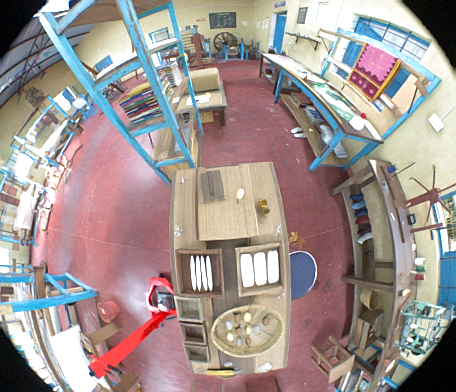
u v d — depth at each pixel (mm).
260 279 467
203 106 1338
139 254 1168
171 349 701
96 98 312
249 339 334
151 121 605
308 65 1403
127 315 848
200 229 539
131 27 122
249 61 3337
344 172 1396
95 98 309
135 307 910
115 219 1328
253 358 293
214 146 1612
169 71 614
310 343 625
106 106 382
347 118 729
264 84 2334
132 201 1407
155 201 1389
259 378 469
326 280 938
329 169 1423
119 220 1321
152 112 577
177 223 588
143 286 1027
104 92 2702
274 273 472
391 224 421
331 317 726
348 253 1004
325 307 804
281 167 1457
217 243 549
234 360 295
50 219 1378
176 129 663
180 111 1189
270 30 1800
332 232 1131
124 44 2283
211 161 1530
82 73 174
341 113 752
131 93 421
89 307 786
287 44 1582
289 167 1453
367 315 438
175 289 471
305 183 1369
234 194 587
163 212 1337
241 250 491
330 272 965
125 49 2545
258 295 448
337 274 937
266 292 416
